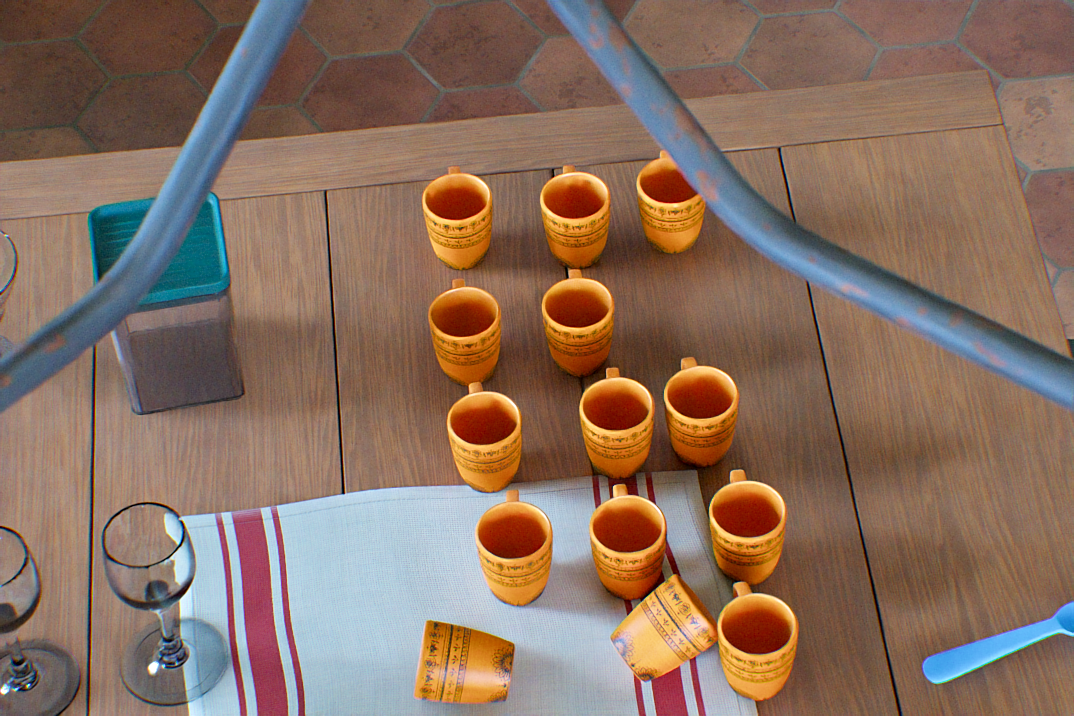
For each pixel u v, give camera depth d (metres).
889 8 3.538
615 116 2.346
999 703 1.945
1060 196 3.309
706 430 2.048
